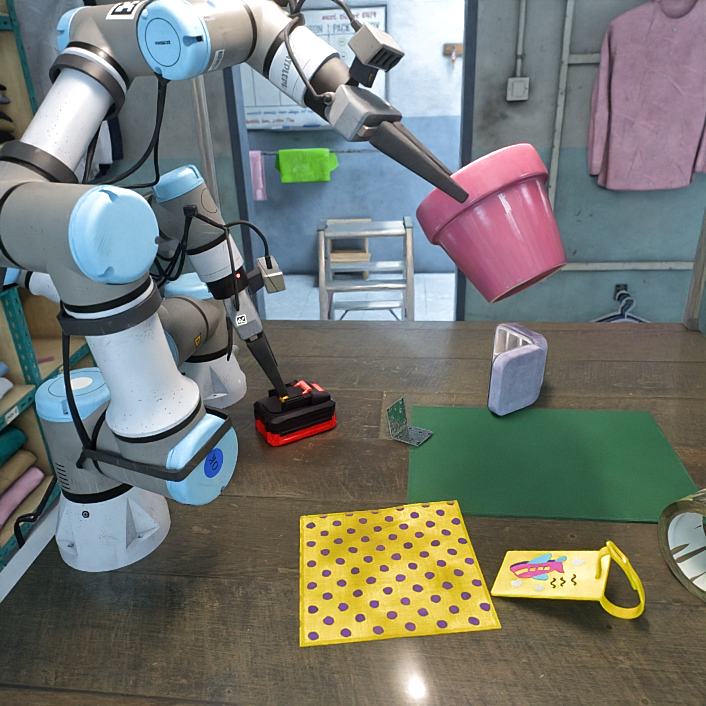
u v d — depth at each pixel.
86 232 0.442
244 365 1.155
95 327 0.497
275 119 4.178
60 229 0.451
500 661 0.565
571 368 1.093
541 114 2.367
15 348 1.983
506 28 2.254
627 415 0.936
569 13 2.196
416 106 4.077
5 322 1.948
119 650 0.592
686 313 1.236
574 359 1.125
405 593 0.641
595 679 0.545
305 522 0.747
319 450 0.889
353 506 0.773
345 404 1.007
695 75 2.159
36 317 2.372
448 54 3.930
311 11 3.883
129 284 0.495
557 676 0.549
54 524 0.768
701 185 2.426
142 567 0.691
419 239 4.456
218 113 2.469
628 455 0.843
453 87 4.009
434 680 0.550
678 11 2.105
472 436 0.900
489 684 0.545
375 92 4.051
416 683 0.548
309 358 1.172
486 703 0.529
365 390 1.048
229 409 1.007
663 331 1.223
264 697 0.542
